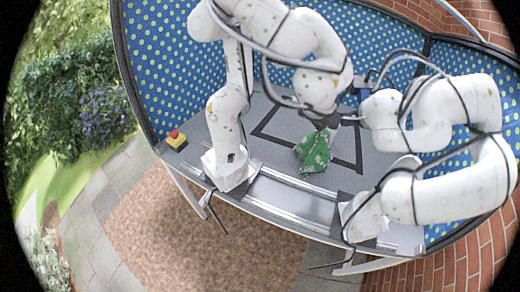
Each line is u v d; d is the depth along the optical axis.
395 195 0.176
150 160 1.598
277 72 1.122
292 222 0.422
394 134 0.208
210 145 0.618
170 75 0.562
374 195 0.304
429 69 0.498
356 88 0.320
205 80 0.790
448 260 0.195
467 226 0.118
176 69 0.579
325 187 0.525
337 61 0.218
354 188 0.521
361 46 0.739
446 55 0.315
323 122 0.351
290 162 0.605
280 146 0.669
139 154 1.644
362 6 0.564
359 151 0.677
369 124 0.279
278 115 0.850
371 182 0.542
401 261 0.352
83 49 0.902
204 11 0.185
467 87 0.074
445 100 0.116
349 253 0.832
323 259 0.986
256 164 0.554
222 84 0.950
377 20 0.577
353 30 0.698
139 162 1.550
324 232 0.388
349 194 0.473
